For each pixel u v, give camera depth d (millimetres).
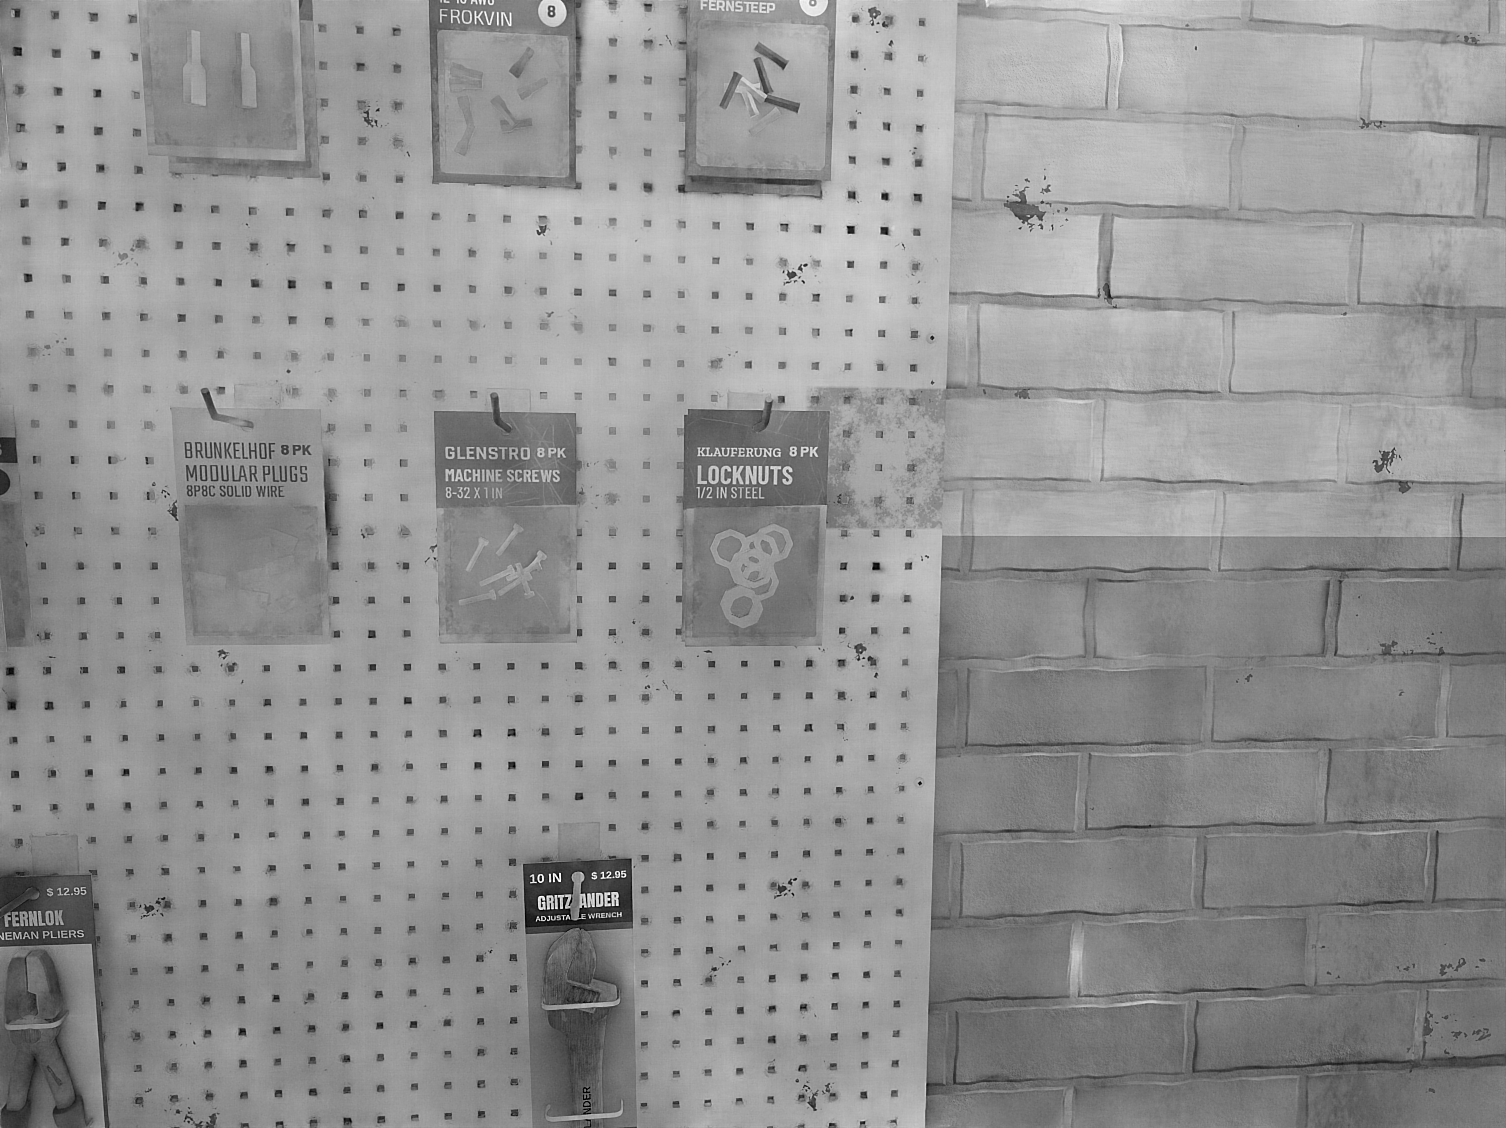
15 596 862
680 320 915
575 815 946
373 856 931
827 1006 986
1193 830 1041
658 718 945
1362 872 1064
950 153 925
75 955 877
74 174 856
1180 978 1055
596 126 894
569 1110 943
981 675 1005
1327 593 1033
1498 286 1022
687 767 952
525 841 943
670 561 933
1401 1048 1087
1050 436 991
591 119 893
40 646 887
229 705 911
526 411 907
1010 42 954
